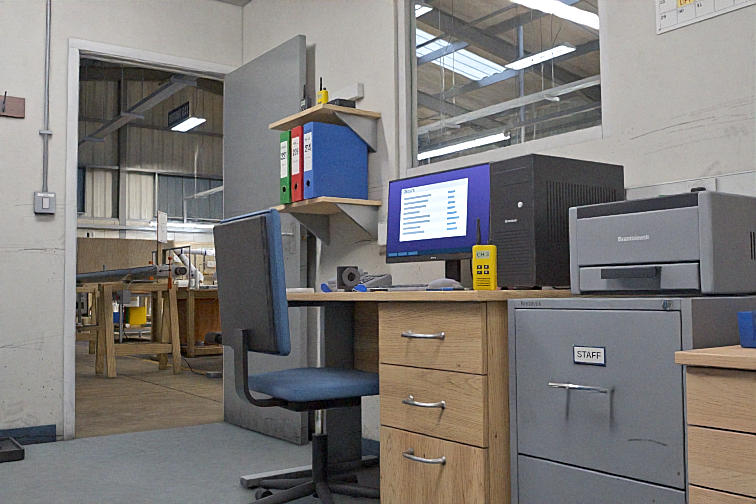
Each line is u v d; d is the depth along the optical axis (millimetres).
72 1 3852
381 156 3246
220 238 2406
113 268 13705
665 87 2123
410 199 2734
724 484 1207
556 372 1613
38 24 3748
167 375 6758
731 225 1551
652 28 2161
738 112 1945
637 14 2204
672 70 2106
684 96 2074
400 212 2772
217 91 18113
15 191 3648
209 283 17581
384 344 2025
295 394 2130
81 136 16269
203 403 4991
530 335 1677
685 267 1544
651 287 1609
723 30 1983
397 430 1969
